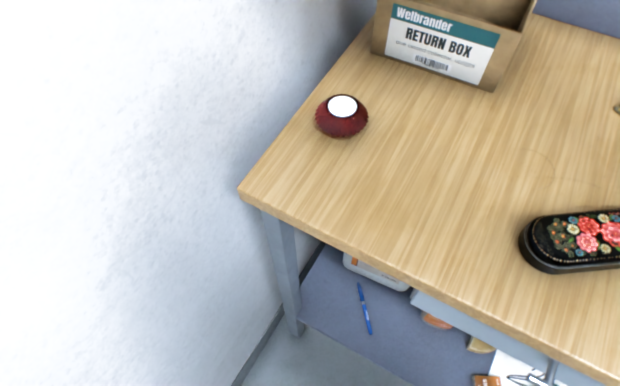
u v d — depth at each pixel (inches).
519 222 19.91
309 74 27.26
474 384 38.30
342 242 19.64
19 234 12.75
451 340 40.88
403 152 22.19
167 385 28.93
